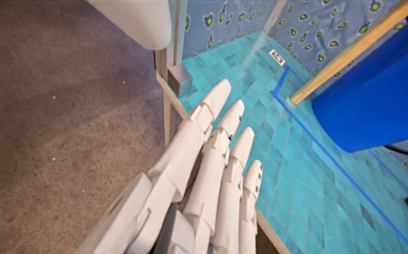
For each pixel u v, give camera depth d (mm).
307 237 204
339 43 533
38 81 784
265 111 326
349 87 354
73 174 652
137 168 777
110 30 1219
